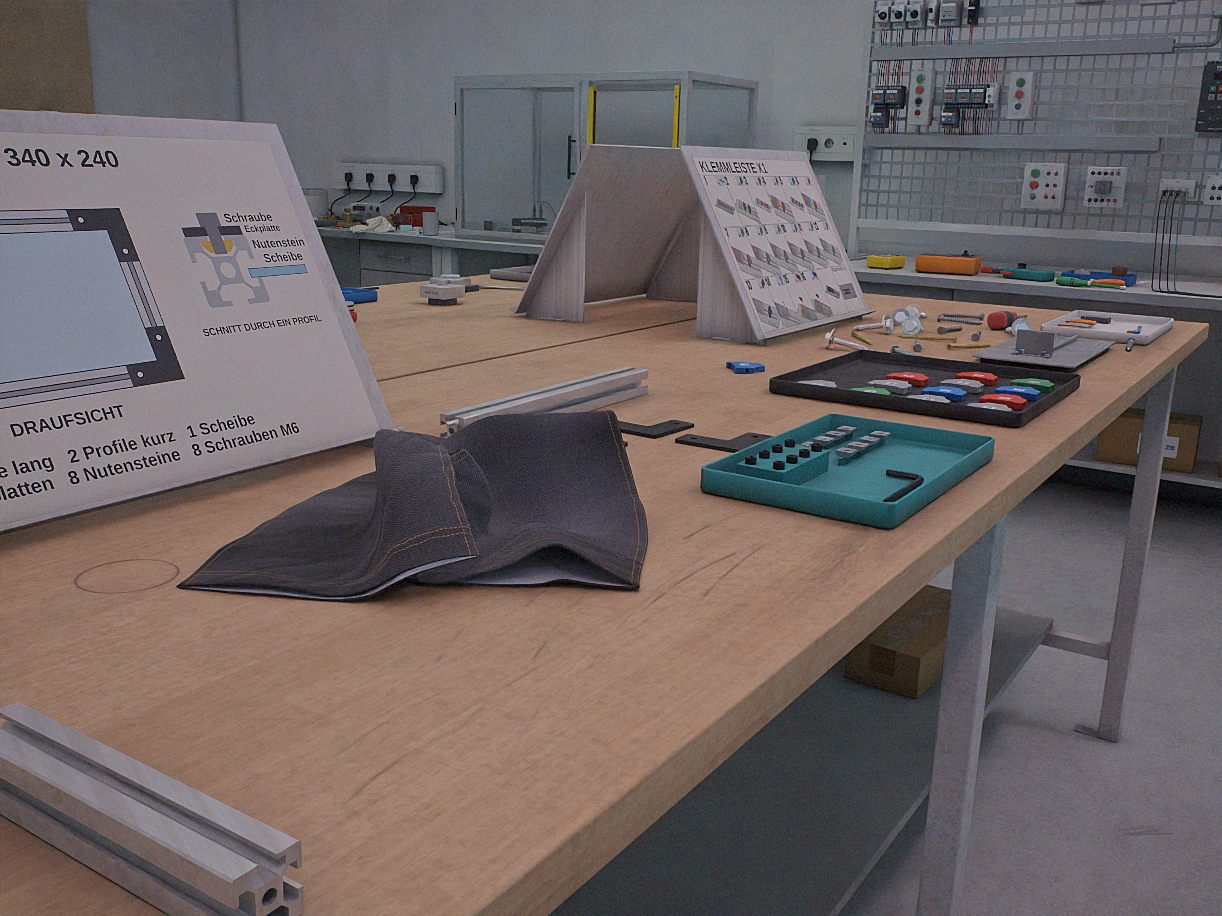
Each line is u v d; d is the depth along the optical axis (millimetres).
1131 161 3960
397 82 5735
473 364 1517
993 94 3730
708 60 4770
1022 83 3686
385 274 5040
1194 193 3496
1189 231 3903
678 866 1513
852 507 876
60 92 5513
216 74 6240
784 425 1208
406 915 412
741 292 1730
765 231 1863
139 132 975
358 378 1076
